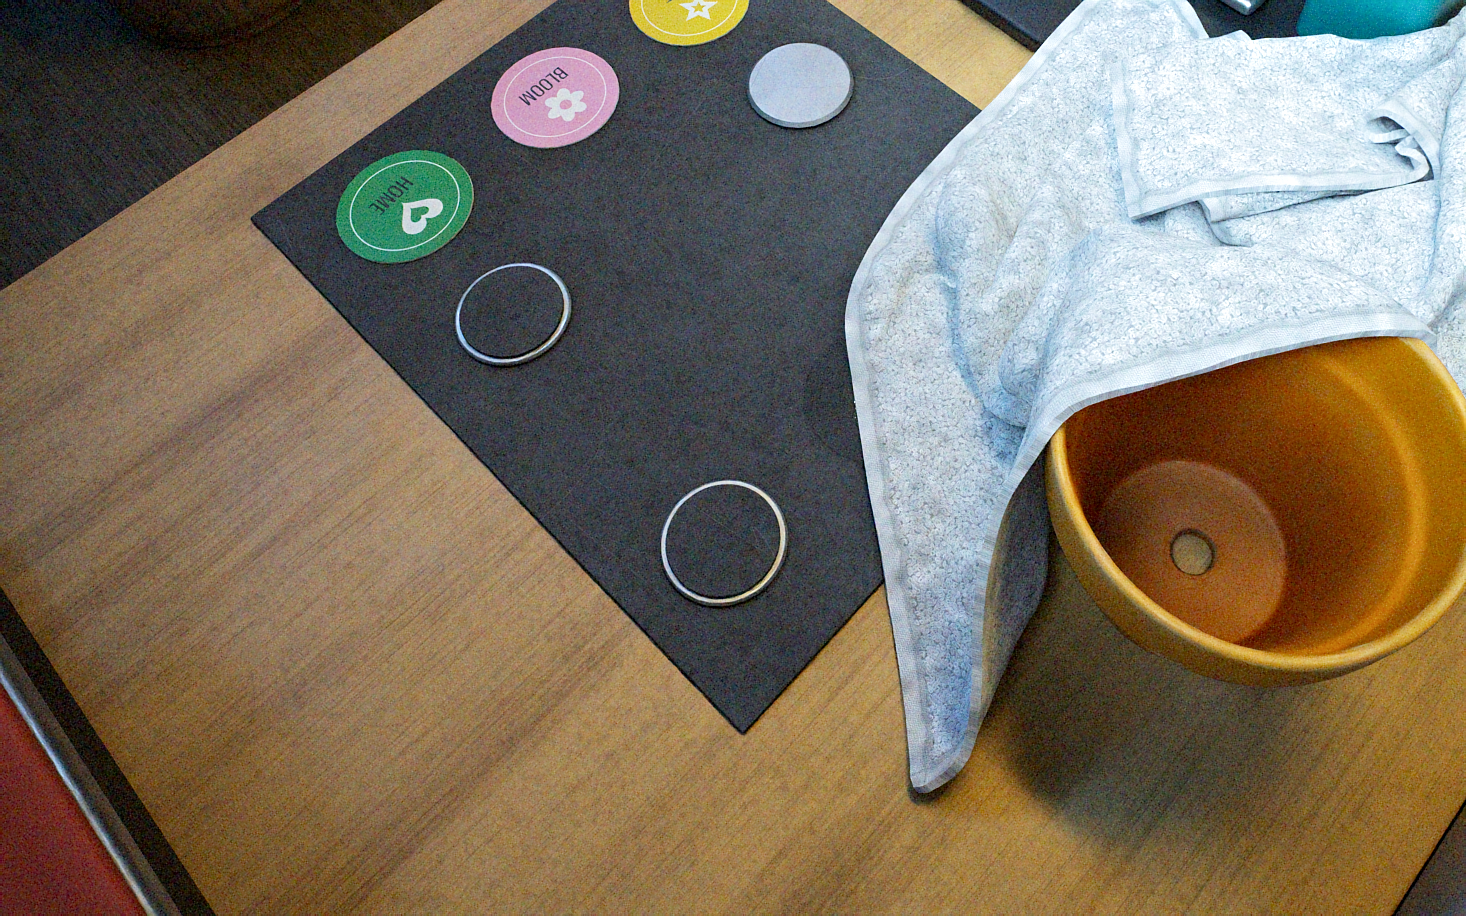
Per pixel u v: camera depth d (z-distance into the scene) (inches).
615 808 16.83
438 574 18.56
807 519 18.89
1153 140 20.93
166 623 18.17
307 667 17.83
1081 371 14.40
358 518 19.02
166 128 67.28
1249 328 14.62
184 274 21.36
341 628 18.13
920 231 21.41
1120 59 22.63
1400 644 13.03
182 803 16.87
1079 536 13.73
